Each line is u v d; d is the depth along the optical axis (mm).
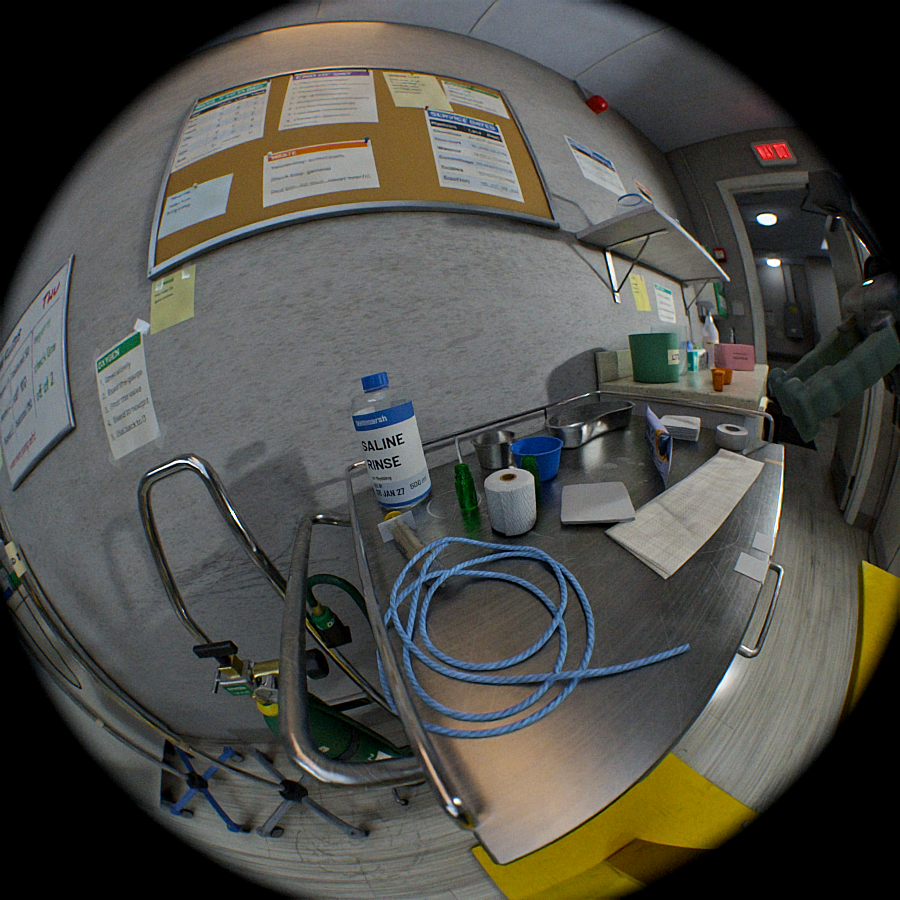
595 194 523
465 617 162
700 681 64
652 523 194
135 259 156
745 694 248
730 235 708
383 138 281
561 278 529
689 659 80
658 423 279
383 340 411
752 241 1322
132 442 240
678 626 102
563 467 348
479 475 381
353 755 230
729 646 70
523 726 83
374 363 414
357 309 381
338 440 416
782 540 655
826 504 548
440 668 122
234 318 298
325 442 408
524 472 245
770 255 1355
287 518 402
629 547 178
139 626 245
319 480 415
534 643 131
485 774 61
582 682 97
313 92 159
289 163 233
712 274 620
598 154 494
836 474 563
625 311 651
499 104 319
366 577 150
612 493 248
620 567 166
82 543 162
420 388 456
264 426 359
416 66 200
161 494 284
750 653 80
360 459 438
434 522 287
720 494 188
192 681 317
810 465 906
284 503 396
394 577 212
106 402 194
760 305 758
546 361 556
